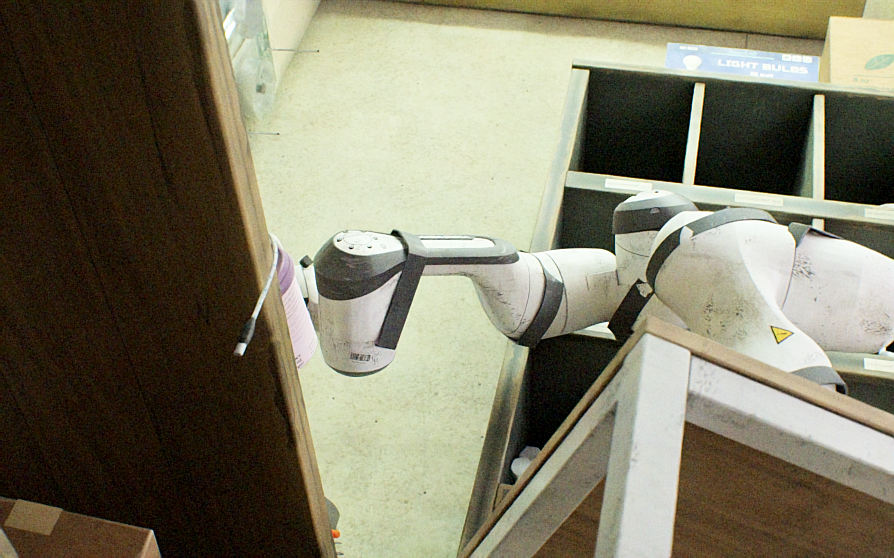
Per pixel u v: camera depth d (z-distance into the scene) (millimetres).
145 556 1142
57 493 1449
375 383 1962
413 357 1997
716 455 826
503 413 1525
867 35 2079
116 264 1092
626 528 655
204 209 1010
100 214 1045
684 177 1821
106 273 1106
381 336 1403
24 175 1030
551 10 2638
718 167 2099
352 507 1801
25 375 1268
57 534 1146
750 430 748
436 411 1917
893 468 751
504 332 1506
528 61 2540
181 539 1464
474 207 2239
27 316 1186
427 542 1754
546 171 2299
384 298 1387
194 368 1187
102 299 1137
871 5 2621
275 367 1155
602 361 1648
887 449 759
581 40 2583
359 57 2579
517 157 2331
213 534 1436
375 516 1789
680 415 717
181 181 991
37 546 1137
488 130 2391
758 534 885
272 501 1346
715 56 2064
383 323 1404
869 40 2068
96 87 934
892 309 1124
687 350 751
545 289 1470
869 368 1546
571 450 817
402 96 2479
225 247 1040
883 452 756
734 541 899
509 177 2292
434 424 1900
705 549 916
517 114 2421
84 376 1243
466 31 2626
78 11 881
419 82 2508
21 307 1177
